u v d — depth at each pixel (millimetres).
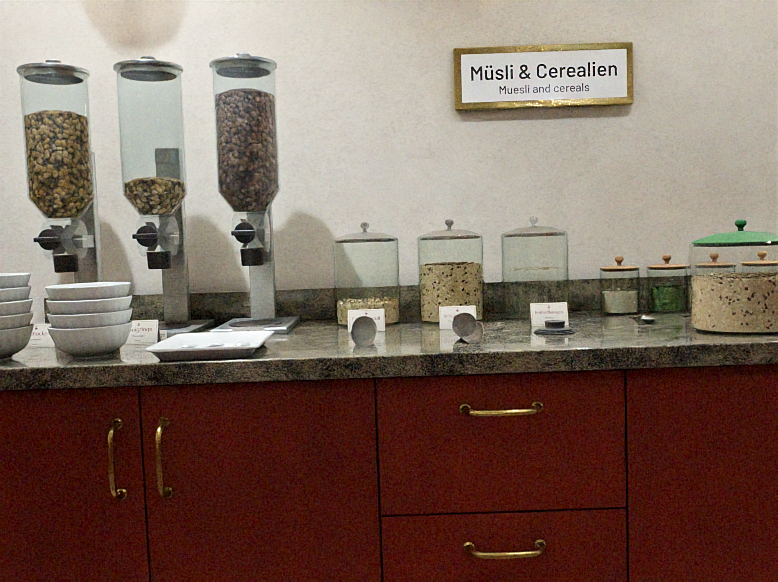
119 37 1870
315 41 1871
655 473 1306
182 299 1798
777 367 1293
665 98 1881
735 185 1897
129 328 1378
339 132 1887
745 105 1883
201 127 1886
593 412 1298
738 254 1909
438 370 1273
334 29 1869
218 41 1871
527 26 1869
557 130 1887
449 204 1899
